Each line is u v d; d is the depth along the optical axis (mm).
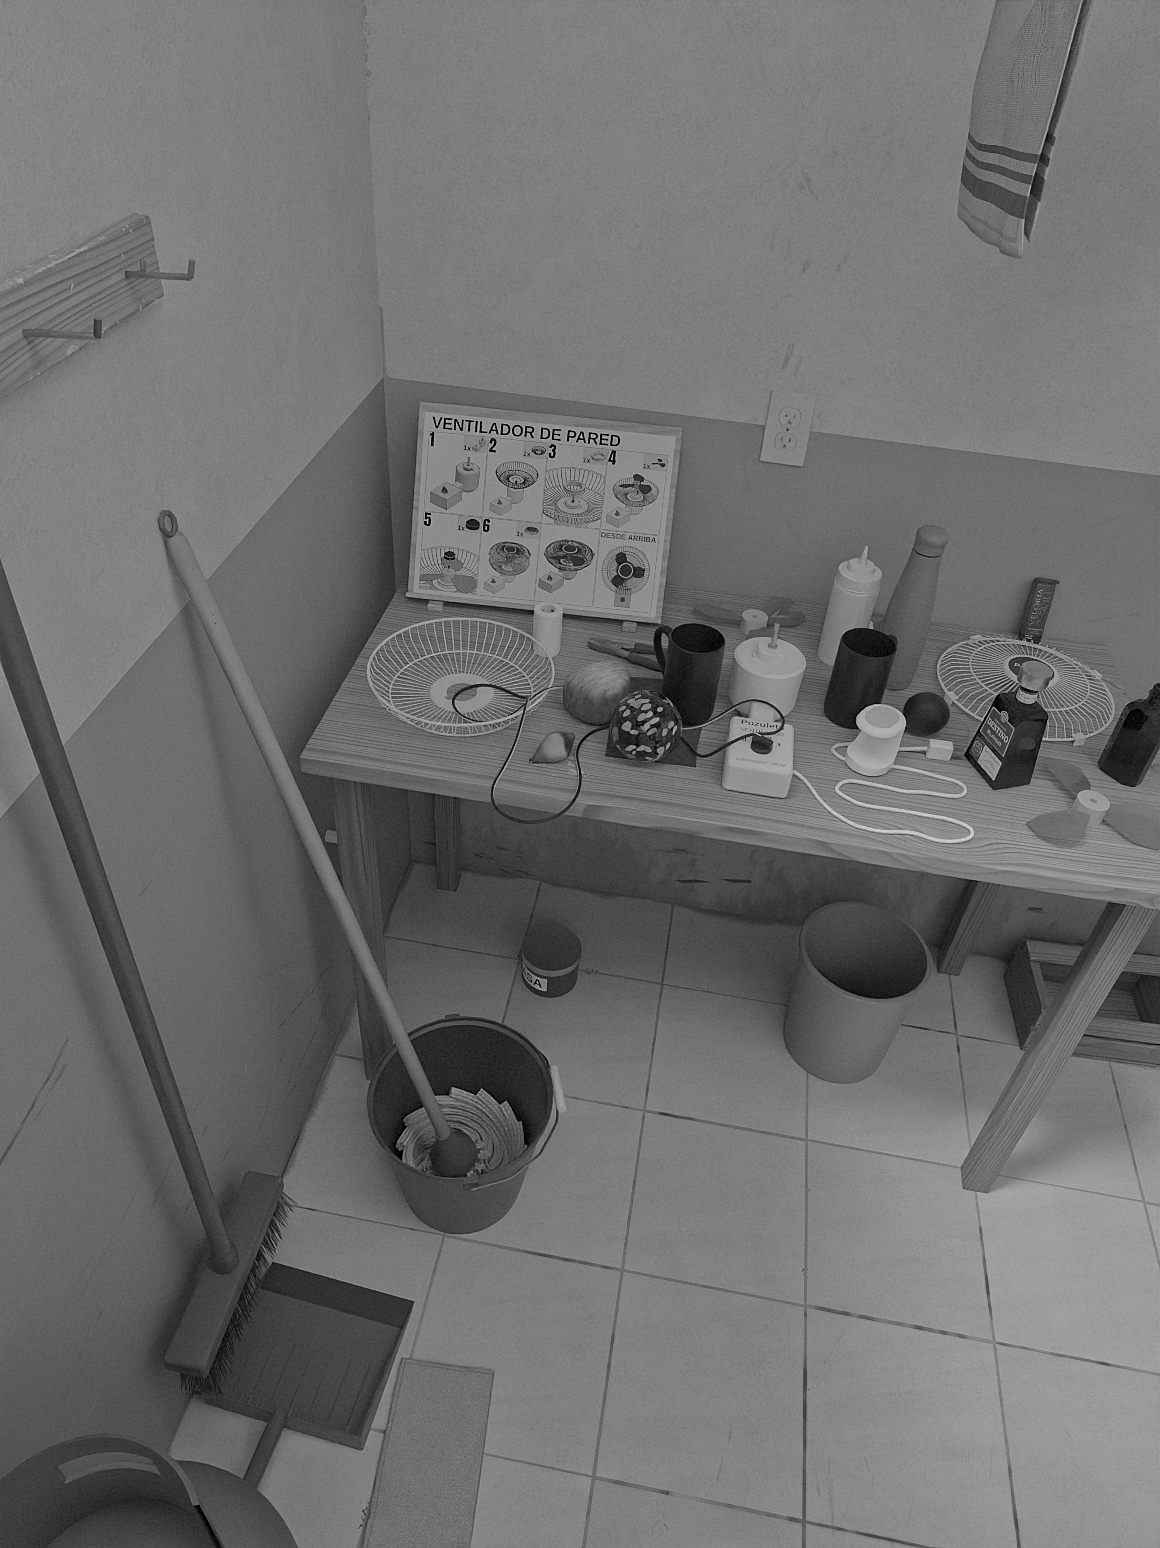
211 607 1158
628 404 1686
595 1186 1863
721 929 2334
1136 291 1470
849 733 1577
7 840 928
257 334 1253
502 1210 1772
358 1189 1831
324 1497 1488
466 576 1753
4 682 890
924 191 1436
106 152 916
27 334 818
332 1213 1796
